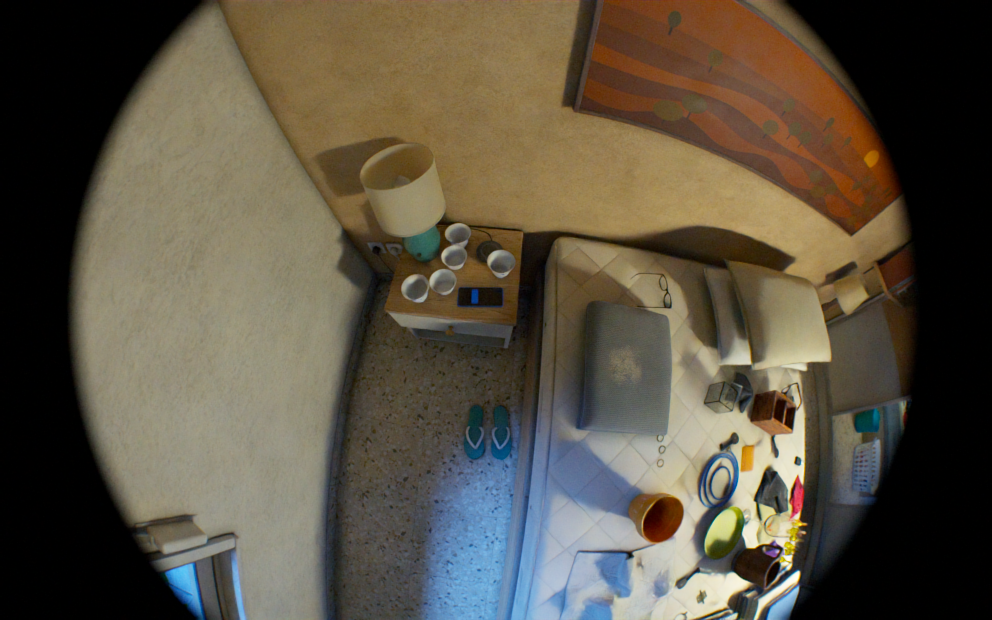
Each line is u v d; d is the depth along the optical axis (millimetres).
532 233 1018
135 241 216
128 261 205
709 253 921
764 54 208
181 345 364
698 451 647
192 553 216
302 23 286
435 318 881
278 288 727
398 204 590
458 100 538
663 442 668
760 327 580
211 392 452
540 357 1004
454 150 690
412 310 863
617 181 715
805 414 1134
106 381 149
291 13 252
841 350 1007
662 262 915
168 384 316
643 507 507
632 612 434
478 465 1147
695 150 535
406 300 877
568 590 491
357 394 1260
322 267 968
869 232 401
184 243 350
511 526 962
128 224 190
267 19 240
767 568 310
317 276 942
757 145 416
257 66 348
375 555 928
